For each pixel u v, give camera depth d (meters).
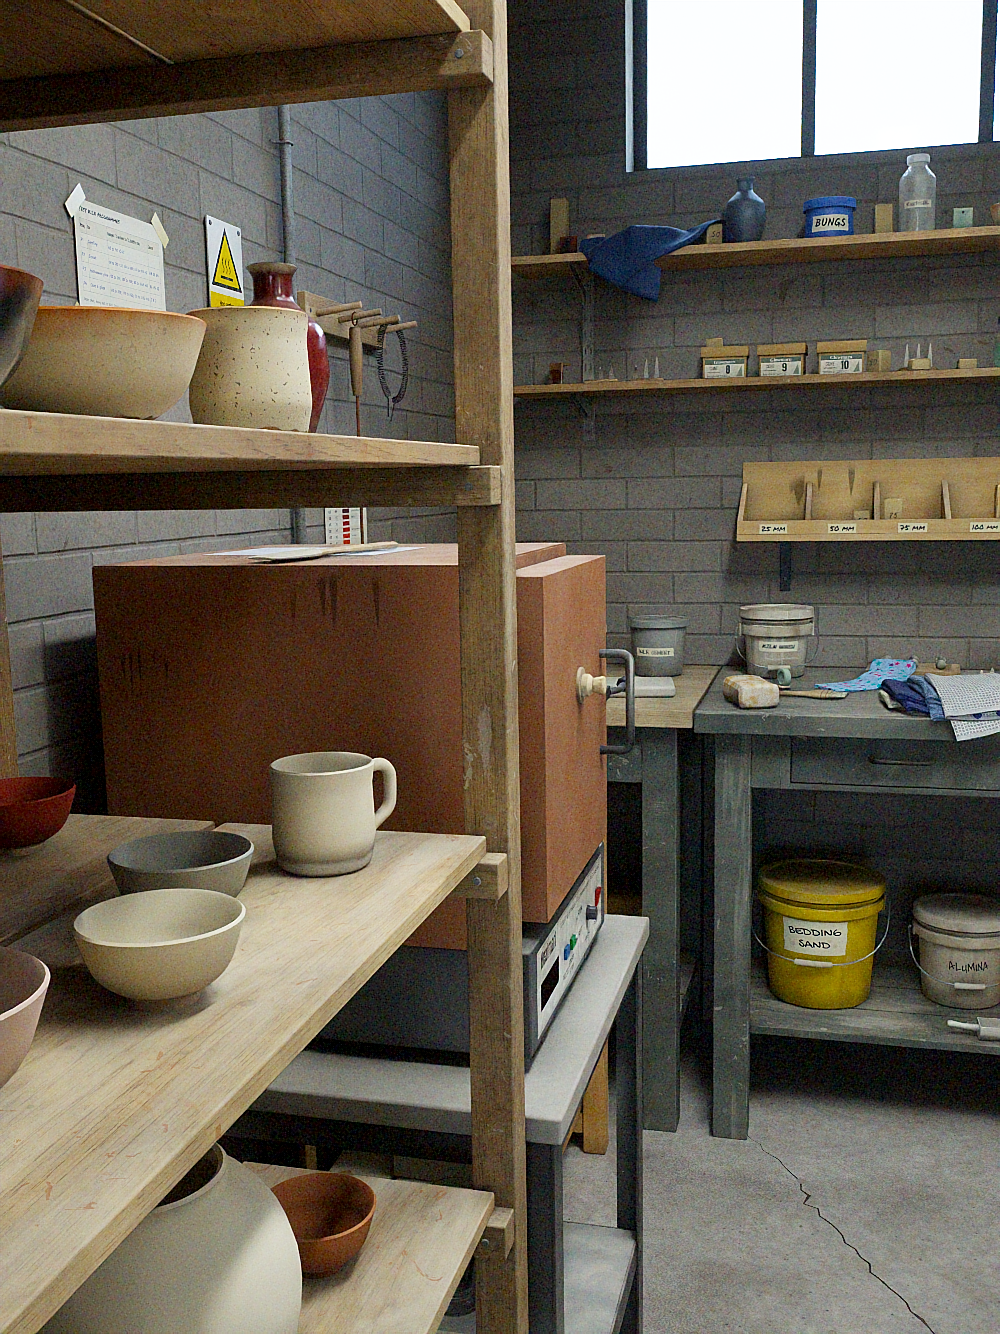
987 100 2.903
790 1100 2.833
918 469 2.927
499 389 1.160
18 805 1.143
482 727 1.210
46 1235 0.578
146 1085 0.722
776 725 2.475
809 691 2.655
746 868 2.579
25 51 1.118
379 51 1.107
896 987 2.884
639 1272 1.982
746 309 2.984
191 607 1.449
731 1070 2.649
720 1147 2.640
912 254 2.845
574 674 1.556
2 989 0.731
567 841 1.535
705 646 3.122
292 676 1.430
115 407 0.780
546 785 1.417
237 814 1.473
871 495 2.961
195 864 1.032
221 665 1.450
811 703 2.577
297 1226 1.185
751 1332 2.068
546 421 3.139
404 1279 1.135
